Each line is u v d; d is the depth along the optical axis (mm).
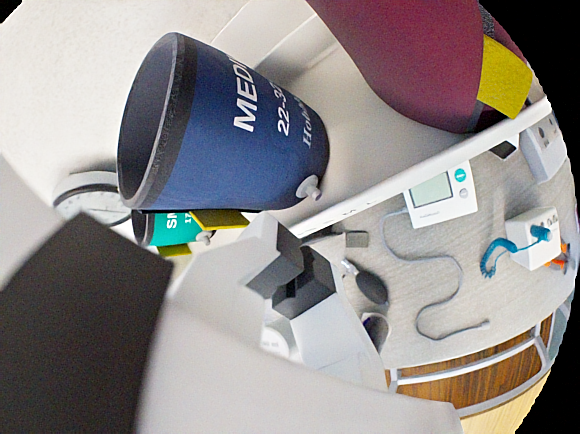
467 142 60
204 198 113
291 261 51
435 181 251
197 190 103
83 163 263
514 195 173
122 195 116
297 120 118
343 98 139
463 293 265
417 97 70
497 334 193
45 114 148
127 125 131
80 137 215
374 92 113
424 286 326
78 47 103
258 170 114
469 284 256
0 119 101
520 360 354
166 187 90
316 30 114
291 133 116
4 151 142
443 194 252
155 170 79
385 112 118
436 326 302
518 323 154
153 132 148
